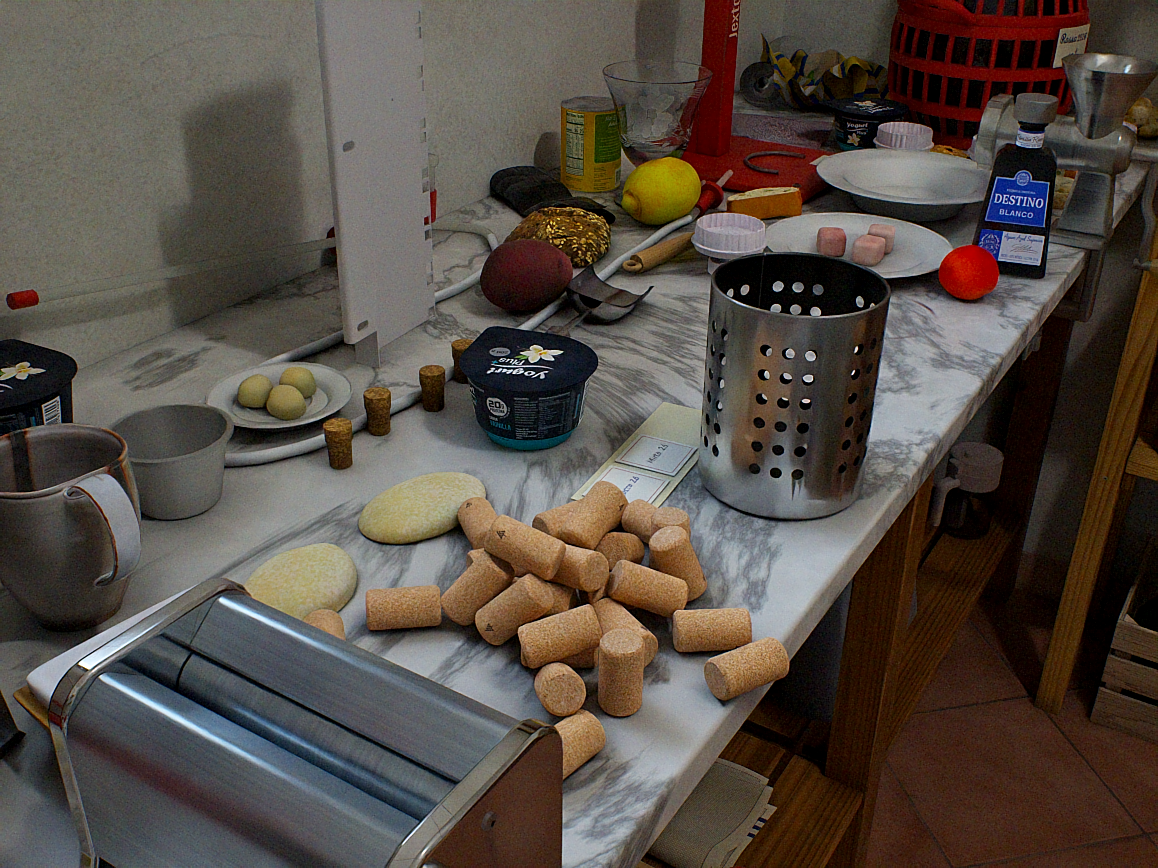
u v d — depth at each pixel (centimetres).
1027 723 194.1
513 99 147.0
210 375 102.2
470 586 70.8
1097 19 182.1
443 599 71.7
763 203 139.2
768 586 76.6
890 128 161.1
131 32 99.0
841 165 147.4
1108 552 210.5
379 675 47.0
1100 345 201.3
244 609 50.5
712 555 79.6
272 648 49.1
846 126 164.0
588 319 112.9
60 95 95.0
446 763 44.4
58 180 96.9
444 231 135.5
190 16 103.5
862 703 148.9
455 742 44.7
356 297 97.9
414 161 105.4
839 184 140.1
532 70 148.8
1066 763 186.3
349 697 47.0
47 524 66.0
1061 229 135.5
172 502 81.1
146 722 44.9
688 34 180.6
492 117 144.3
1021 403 205.2
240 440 92.3
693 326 112.9
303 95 117.2
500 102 144.9
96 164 99.5
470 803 40.8
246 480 87.1
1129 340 166.0
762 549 80.3
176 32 102.7
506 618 69.3
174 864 45.4
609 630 69.3
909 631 184.1
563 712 62.3
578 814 59.5
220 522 82.2
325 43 87.6
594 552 70.9
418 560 78.6
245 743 44.0
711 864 140.8
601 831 58.5
